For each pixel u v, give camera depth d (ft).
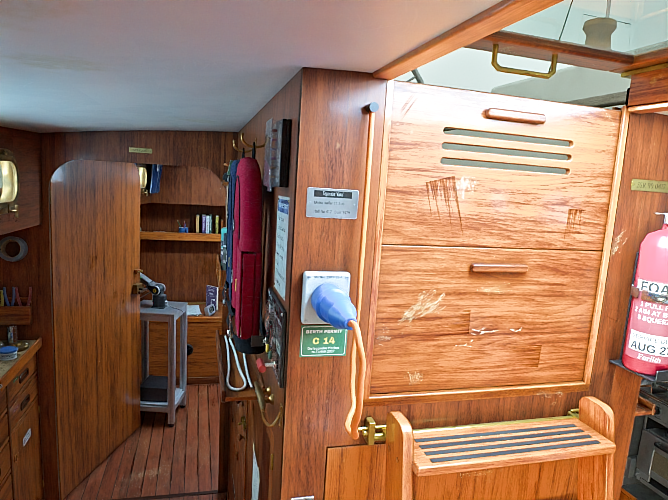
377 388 3.389
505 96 3.279
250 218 3.806
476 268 3.369
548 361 3.738
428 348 3.442
